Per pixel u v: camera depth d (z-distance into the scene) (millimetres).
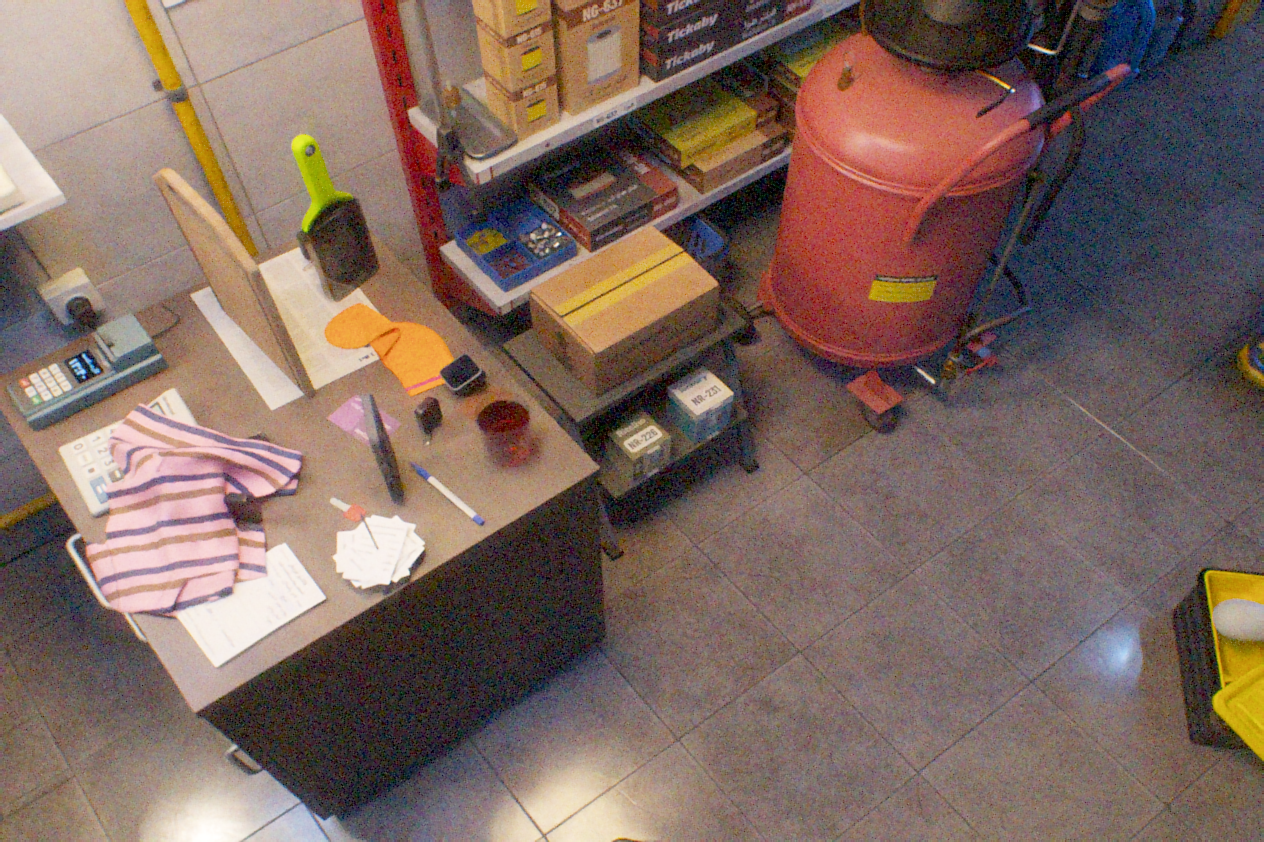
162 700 2016
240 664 1319
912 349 2197
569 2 1705
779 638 2081
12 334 1786
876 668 2048
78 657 2062
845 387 2405
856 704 2010
